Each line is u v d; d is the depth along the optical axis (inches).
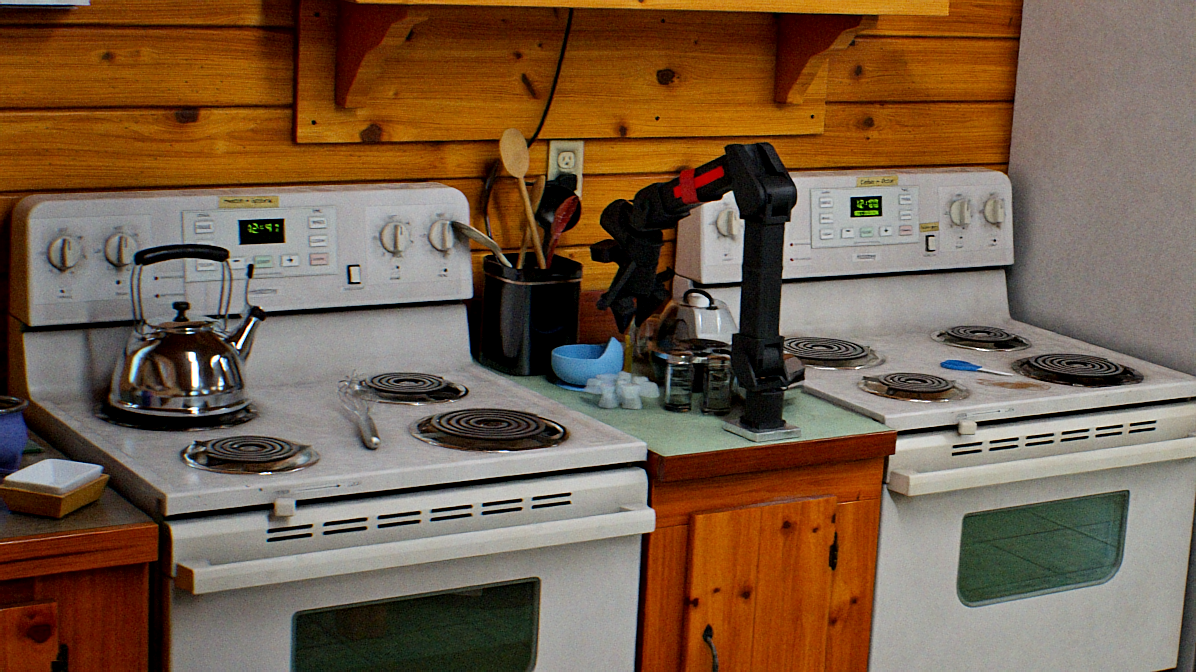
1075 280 184.06
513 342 157.10
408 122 156.29
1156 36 175.25
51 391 140.51
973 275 186.59
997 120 189.96
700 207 168.70
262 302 148.02
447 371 156.11
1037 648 166.31
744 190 144.36
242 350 141.21
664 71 168.09
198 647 125.67
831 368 166.12
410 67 155.51
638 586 143.35
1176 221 174.98
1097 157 181.14
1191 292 174.27
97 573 122.52
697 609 145.21
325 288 150.67
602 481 139.85
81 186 144.06
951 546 158.95
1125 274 179.63
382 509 130.85
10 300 141.23
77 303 140.55
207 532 124.41
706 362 151.27
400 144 157.16
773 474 147.72
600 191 167.84
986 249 185.68
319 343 151.69
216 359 137.94
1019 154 188.17
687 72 169.34
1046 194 186.00
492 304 158.29
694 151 172.17
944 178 182.58
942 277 184.60
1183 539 173.54
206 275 145.48
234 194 146.63
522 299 156.40
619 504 140.77
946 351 175.27
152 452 131.36
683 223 170.46
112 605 123.43
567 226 163.12
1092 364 172.50
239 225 146.62
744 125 173.48
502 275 156.94
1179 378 172.57
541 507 137.51
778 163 146.30
